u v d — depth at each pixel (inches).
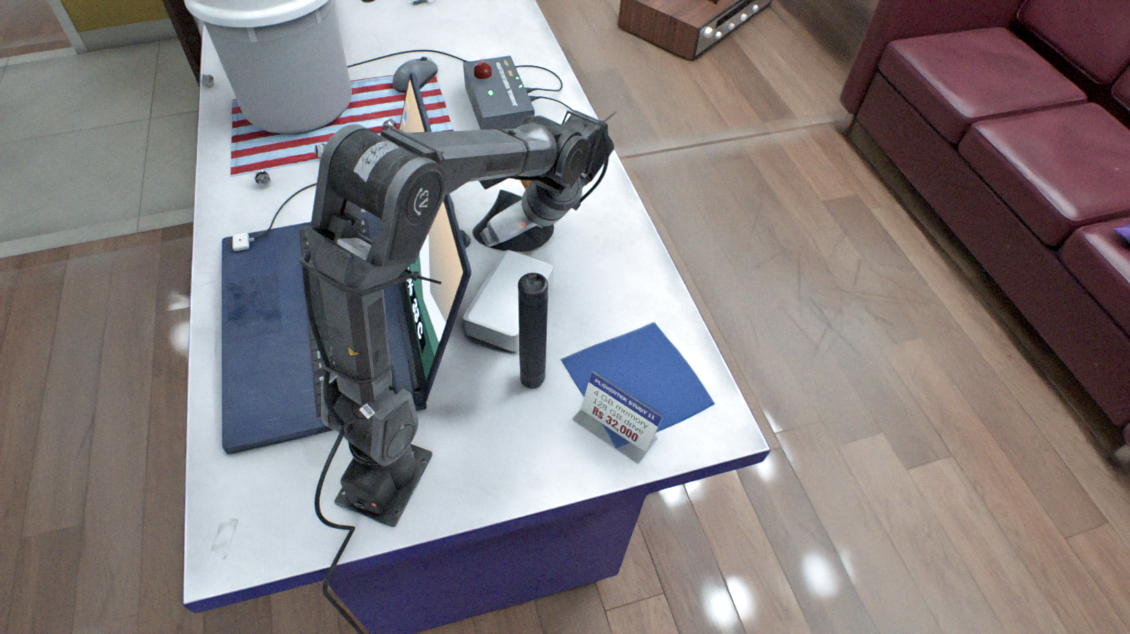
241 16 38.68
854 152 96.18
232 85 44.58
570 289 39.16
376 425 26.10
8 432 67.08
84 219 85.00
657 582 60.14
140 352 73.23
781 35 114.15
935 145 80.95
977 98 76.50
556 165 29.48
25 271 79.68
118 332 74.73
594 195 43.86
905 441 68.98
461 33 54.89
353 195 21.00
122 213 85.76
